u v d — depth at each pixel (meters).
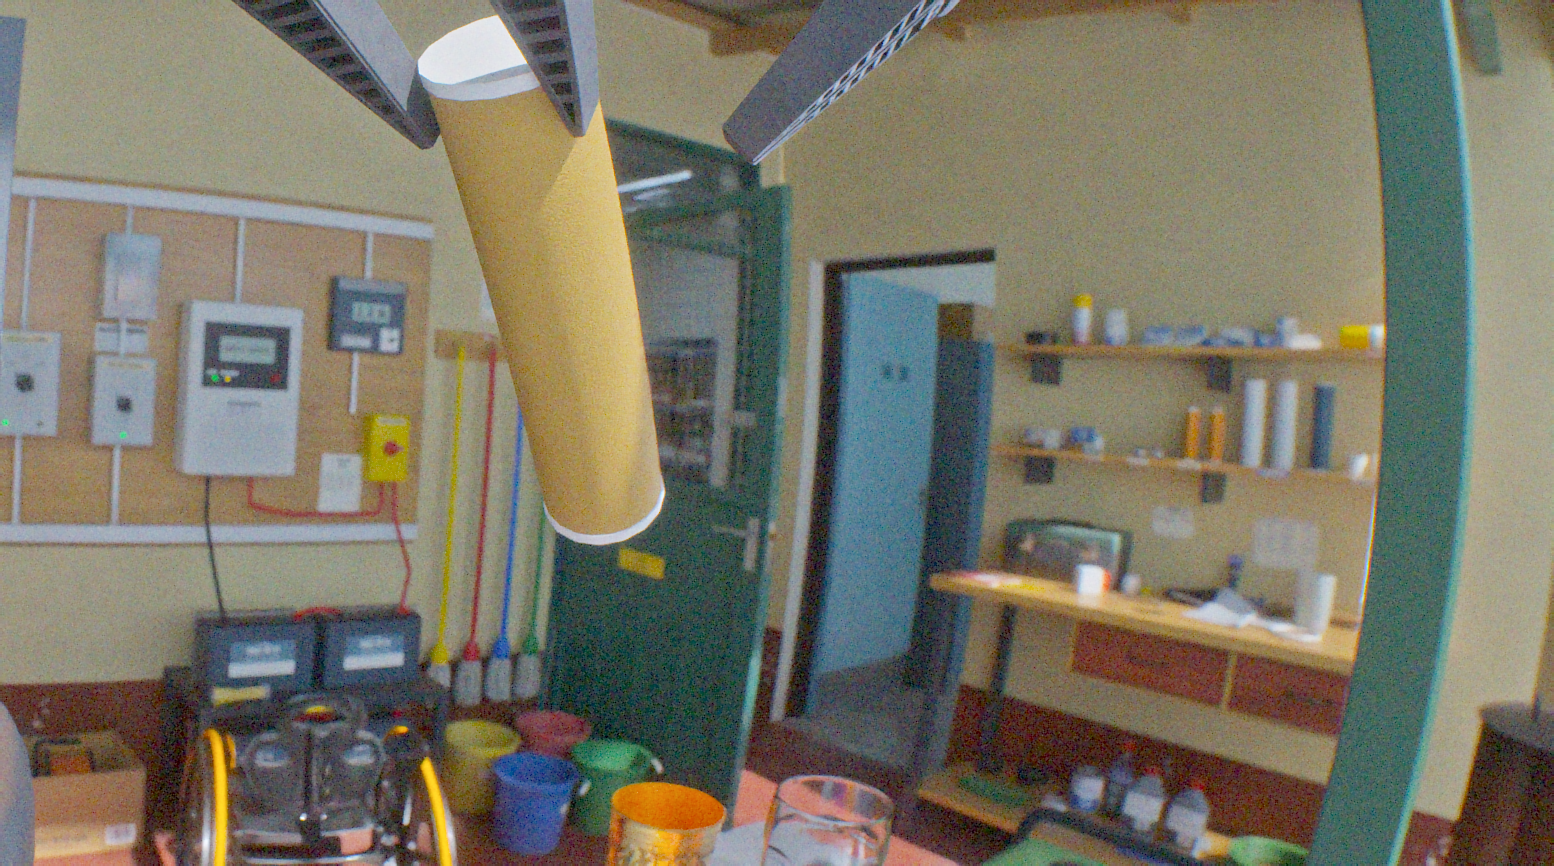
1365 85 1.574
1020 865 1.082
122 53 2.857
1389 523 0.358
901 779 3.026
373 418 3.105
